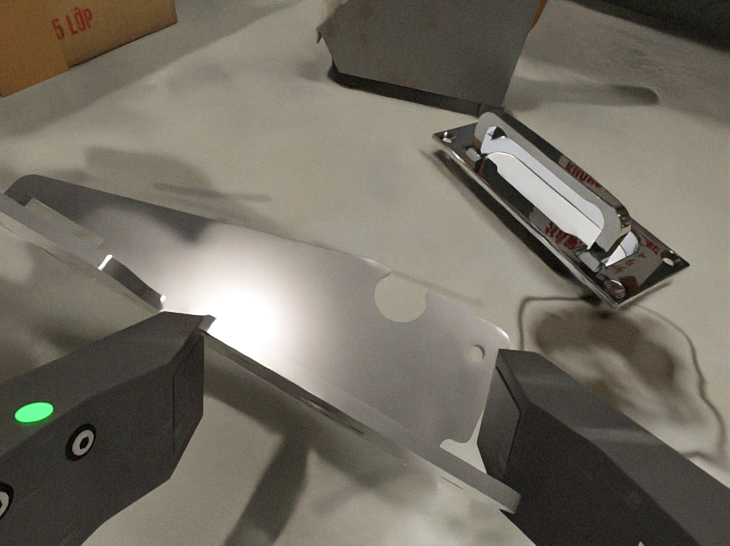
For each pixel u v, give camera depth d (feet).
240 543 0.513
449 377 0.450
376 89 1.177
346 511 0.546
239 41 1.261
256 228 0.822
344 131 1.043
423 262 0.814
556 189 0.960
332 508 0.546
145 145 0.935
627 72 1.405
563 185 0.942
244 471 0.562
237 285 0.468
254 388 0.631
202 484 0.547
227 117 1.028
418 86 1.112
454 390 0.446
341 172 0.949
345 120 1.072
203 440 0.580
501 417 0.317
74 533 0.240
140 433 0.266
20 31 0.956
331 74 1.201
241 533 0.520
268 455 0.577
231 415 0.604
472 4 0.962
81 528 0.244
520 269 0.829
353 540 0.527
